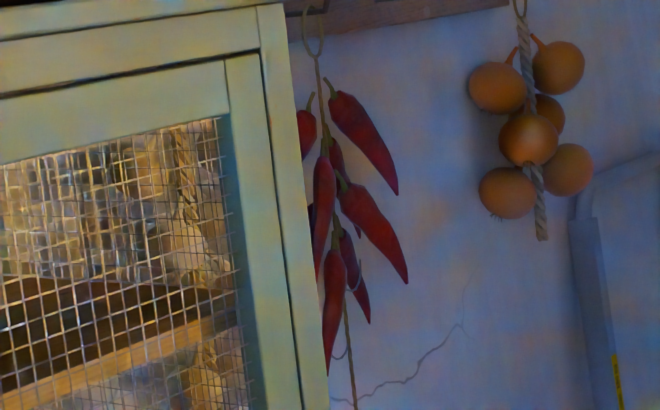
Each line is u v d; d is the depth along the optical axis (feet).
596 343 6.306
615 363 6.296
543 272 6.136
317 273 4.259
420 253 5.373
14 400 2.510
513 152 5.259
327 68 4.909
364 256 5.087
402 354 5.281
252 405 2.945
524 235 6.002
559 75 5.398
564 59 5.397
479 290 5.714
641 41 6.921
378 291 5.156
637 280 6.893
